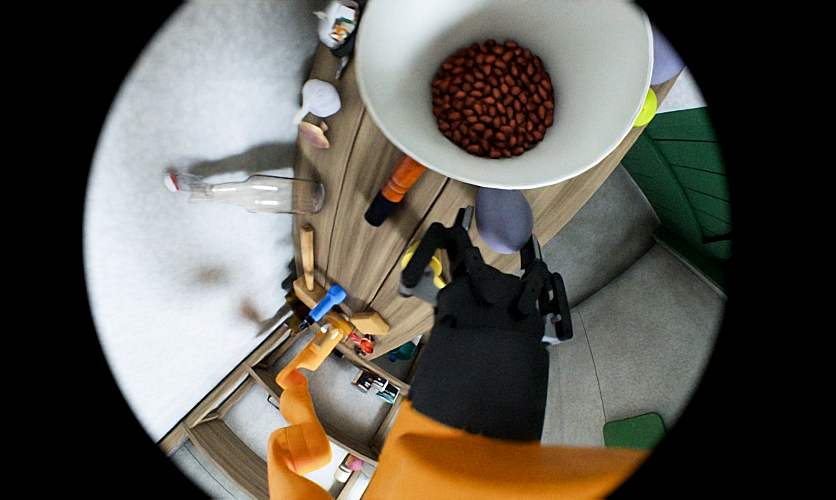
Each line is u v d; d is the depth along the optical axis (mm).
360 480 415
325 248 378
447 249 146
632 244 584
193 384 225
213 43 64
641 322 412
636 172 403
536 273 110
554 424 480
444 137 141
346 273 386
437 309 108
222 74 97
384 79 80
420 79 111
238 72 111
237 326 374
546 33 53
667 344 239
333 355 901
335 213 312
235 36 77
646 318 395
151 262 109
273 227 360
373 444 573
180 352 181
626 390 300
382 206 216
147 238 97
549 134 102
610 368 439
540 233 173
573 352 714
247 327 427
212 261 228
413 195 225
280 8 86
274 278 465
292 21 110
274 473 72
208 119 117
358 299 421
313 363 510
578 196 134
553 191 147
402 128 88
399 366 1021
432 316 324
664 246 411
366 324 410
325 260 404
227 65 94
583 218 710
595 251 734
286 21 105
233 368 417
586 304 839
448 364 63
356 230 303
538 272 118
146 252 99
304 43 149
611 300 661
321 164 268
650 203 436
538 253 133
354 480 393
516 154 125
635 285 539
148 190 83
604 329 607
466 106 123
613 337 525
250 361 475
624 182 510
